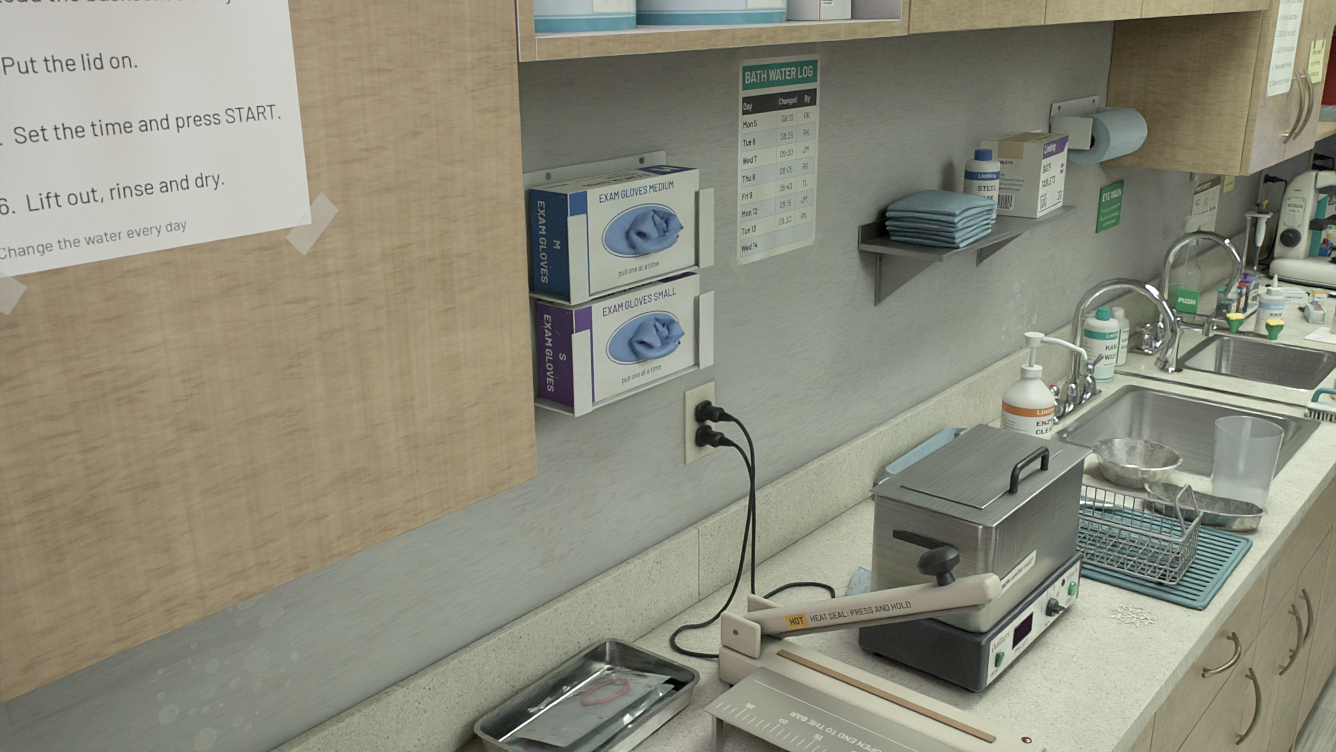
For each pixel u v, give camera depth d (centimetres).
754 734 138.2
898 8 132.6
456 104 86.7
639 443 164.6
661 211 144.5
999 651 155.8
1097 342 275.6
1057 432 246.9
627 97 148.7
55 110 65.3
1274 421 255.0
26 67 63.7
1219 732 207.6
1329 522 255.8
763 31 113.7
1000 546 150.5
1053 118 249.9
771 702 144.1
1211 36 255.3
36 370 67.4
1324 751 290.4
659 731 149.0
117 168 68.6
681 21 120.6
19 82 63.6
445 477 93.2
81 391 69.6
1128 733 149.1
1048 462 162.7
